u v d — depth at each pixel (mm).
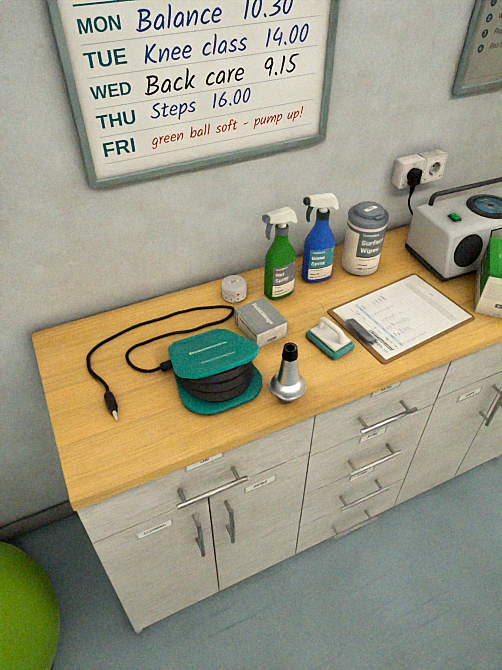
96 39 970
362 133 1385
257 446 1171
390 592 1715
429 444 1615
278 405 1149
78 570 1767
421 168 1506
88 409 1141
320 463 1367
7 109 988
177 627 1640
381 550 1815
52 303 1306
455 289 1440
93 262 1282
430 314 1359
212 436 1090
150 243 1318
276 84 1181
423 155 1508
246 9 1050
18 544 1832
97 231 1233
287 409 1141
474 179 1699
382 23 1208
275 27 1098
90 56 983
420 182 1542
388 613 1669
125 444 1075
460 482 2005
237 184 1318
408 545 1828
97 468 1035
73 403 1153
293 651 1591
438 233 1414
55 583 1736
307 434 1236
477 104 1496
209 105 1144
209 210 1331
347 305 1385
